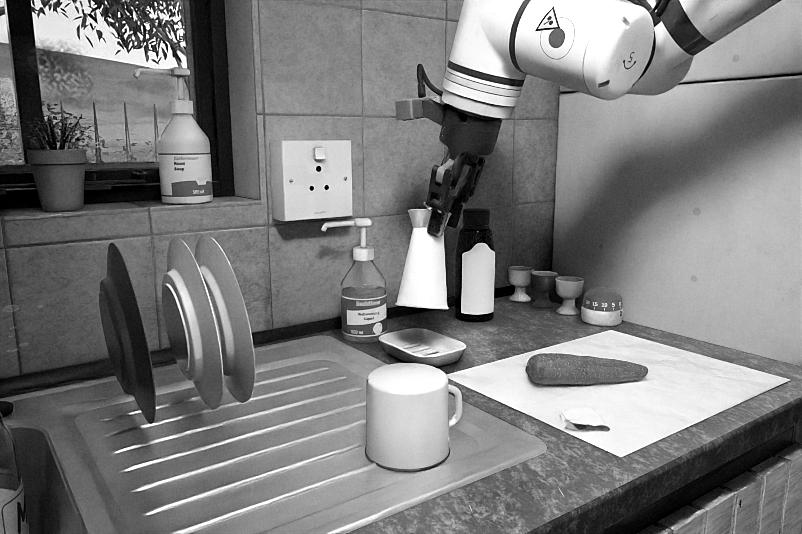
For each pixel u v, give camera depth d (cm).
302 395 80.8
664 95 109.9
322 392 81.7
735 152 101.3
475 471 60.5
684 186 108.9
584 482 59.3
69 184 83.0
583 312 110.5
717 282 106.1
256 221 97.8
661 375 85.6
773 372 86.8
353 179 106.5
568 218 129.8
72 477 60.1
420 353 93.4
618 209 120.0
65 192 82.9
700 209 107.0
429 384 62.2
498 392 80.1
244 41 96.4
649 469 61.6
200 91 100.8
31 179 89.4
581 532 55.4
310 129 100.6
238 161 103.6
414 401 60.9
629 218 118.3
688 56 76.6
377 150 108.4
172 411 76.2
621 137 117.7
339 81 102.2
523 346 98.2
